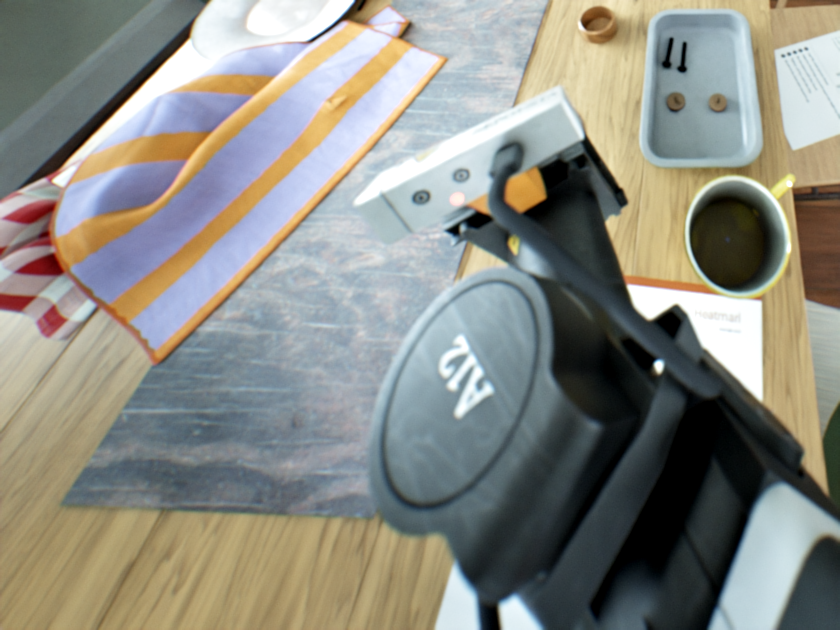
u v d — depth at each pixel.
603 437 0.103
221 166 0.366
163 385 0.290
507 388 0.105
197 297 0.321
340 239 0.349
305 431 0.275
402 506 0.093
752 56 0.430
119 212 0.325
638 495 0.115
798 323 0.314
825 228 1.003
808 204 1.038
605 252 0.200
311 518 0.253
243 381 0.291
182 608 0.232
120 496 0.257
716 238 0.344
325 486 0.260
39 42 1.100
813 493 0.128
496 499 0.090
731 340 0.307
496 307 0.120
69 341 0.307
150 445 0.271
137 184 0.340
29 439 0.274
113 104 1.215
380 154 0.395
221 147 0.368
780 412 0.283
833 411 0.489
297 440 0.272
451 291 0.126
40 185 0.347
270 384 0.290
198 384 0.290
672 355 0.111
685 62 0.461
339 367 0.296
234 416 0.280
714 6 0.518
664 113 0.422
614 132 0.412
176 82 0.448
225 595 0.235
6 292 0.309
